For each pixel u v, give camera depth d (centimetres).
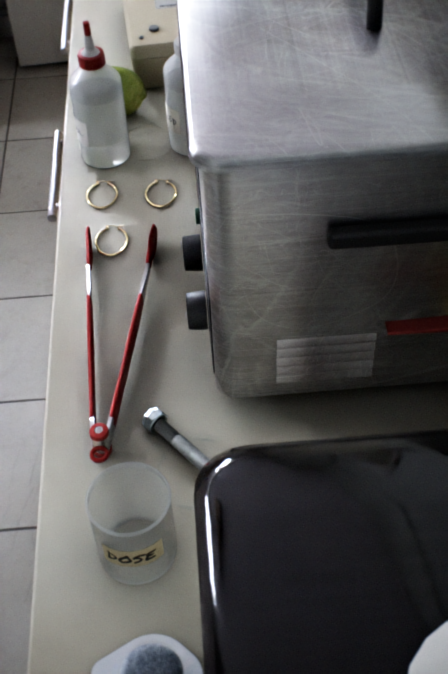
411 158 61.7
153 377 84.2
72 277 93.2
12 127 264.0
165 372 84.5
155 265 94.0
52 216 112.7
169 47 110.9
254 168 61.3
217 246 67.8
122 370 81.7
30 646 67.7
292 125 62.1
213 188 64.0
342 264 69.4
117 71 99.7
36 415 195.1
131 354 84.5
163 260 94.4
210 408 81.6
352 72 65.6
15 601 167.1
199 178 82.7
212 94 65.0
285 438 79.2
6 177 248.9
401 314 73.9
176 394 82.8
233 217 65.3
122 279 92.8
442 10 70.8
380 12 68.3
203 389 83.1
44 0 268.9
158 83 114.5
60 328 88.6
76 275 93.4
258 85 65.0
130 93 107.5
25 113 268.4
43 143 258.5
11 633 163.1
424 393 81.9
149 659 65.8
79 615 69.1
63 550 72.8
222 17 71.5
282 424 80.2
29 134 261.5
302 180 63.4
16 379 201.8
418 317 74.3
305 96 63.9
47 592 70.5
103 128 100.7
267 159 60.8
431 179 64.2
